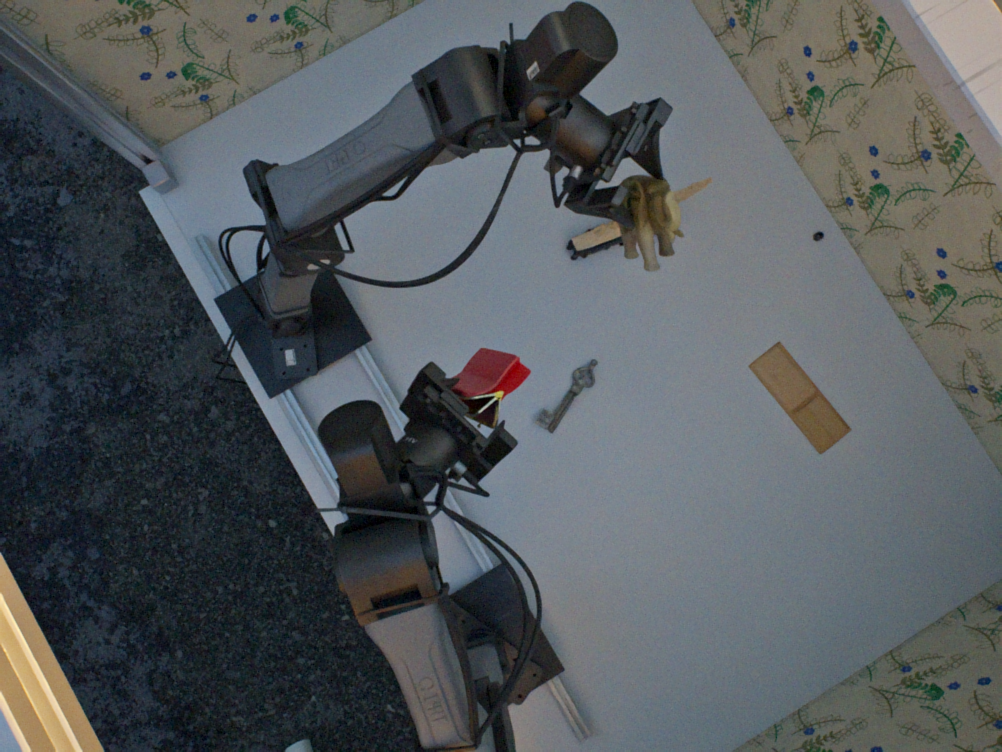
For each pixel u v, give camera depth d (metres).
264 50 1.036
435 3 1.138
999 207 0.814
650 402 1.080
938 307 1.000
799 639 1.049
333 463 0.503
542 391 1.081
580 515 1.064
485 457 0.642
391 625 0.508
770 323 1.093
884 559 1.061
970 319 0.955
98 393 1.818
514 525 1.062
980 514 1.068
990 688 0.870
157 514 1.791
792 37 0.974
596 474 1.070
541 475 1.069
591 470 1.070
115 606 1.769
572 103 0.596
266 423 1.814
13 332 1.831
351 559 0.497
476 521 1.062
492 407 0.724
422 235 1.102
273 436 1.811
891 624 1.052
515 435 1.074
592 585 1.054
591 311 1.093
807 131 1.054
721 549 1.061
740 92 1.128
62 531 1.785
